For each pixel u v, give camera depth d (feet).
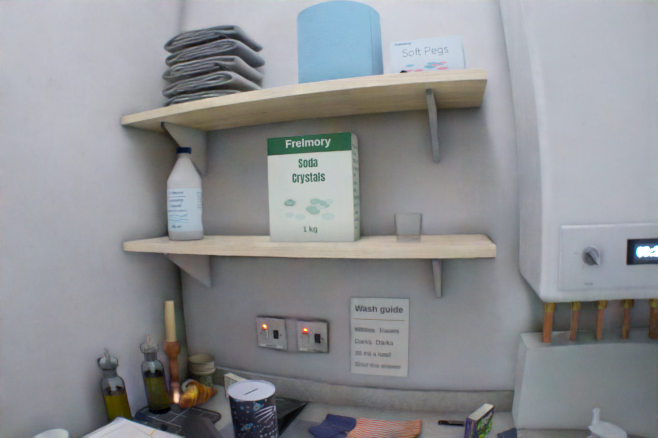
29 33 2.192
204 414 3.106
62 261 2.517
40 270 2.319
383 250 2.462
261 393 2.613
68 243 2.584
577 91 1.920
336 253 2.556
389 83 2.419
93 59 2.766
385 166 3.238
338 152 2.826
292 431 2.892
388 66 3.201
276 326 3.549
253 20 3.579
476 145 3.006
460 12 2.990
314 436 2.754
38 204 2.330
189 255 3.473
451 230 3.087
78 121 2.672
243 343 3.699
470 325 3.049
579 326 2.755
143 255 3.395
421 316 3.175
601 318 2.477
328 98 2.736
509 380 2.942
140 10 3.235
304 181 2.897
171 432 2.747
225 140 3.692
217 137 3.719
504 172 2.943
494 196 2.973
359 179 3.308
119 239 3.115
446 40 2.469
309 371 3.495
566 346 2.487
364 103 2.903
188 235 3.211
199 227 3.289
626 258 1.831
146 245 3.049
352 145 2.833
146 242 3.095
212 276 3.779
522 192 2.698
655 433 2.289
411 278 3.195
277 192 2.953
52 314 2.381
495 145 2.958
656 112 1.777
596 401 2.403
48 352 2.305
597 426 2.244
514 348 2.932
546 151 2.004
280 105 2.889
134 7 3.154
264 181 3.575
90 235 2.803
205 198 3.777
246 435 2.486
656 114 1.778
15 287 2.117
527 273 2.489
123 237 3.162
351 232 2.817
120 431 2.301
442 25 3.044
